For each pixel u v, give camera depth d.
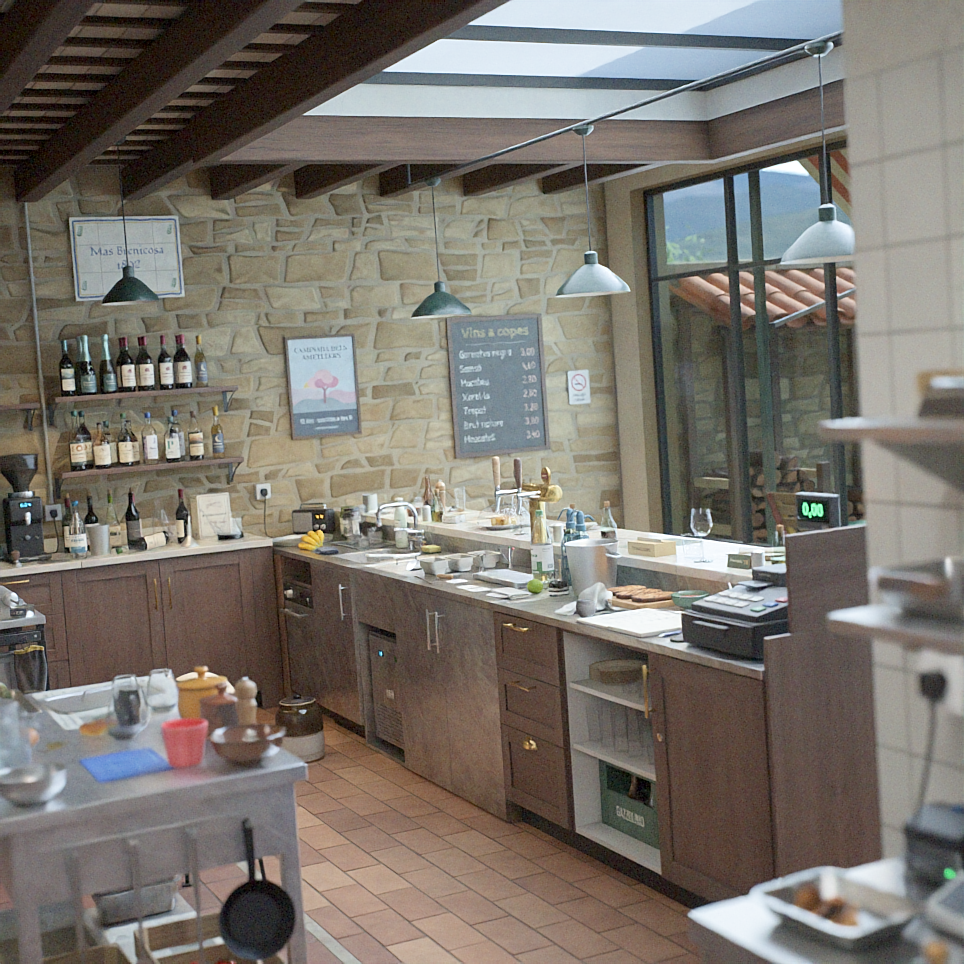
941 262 2.538
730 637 4.403
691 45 6.790
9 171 7.984
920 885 2.380
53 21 4.213
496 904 4.940
